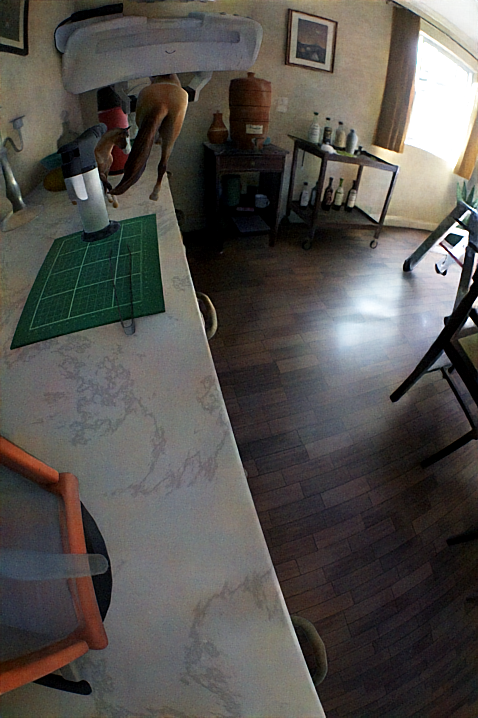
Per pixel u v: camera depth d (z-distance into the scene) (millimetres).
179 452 178
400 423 1118
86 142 237
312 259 1853
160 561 134
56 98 663
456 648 414
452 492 899
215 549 141
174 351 228
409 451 1035
